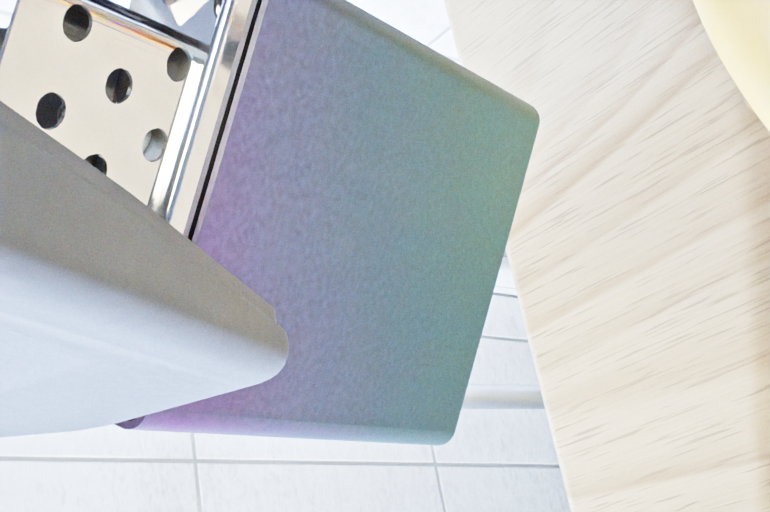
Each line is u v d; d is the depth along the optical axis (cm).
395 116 8.0
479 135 8.9
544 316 32.9
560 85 33.8
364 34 7.6
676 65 30.6
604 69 32.6
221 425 7.2
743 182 28.3
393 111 8.0
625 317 30.6
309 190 7.5
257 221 7.1
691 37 30.3
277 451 102.5
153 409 5.6
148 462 94.9
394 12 77.0
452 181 8.8
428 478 110.9
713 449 27.8
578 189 32.6
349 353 8.1
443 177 8.6
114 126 6.4
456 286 9.1
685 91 30.2
